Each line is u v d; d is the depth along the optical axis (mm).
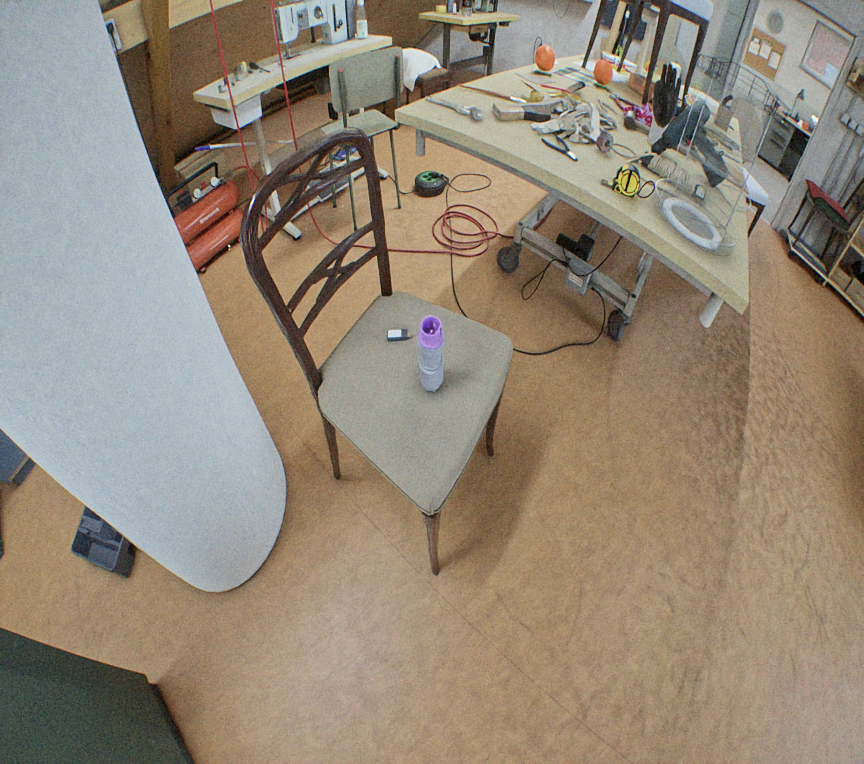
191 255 1705
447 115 947
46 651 452
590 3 2823
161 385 572
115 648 857
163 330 554
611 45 2744
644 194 787
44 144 250
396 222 2082
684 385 1576
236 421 859
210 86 1406
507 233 2076
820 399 1622
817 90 3325
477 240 1981
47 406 368
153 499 631
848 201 2001
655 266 2058
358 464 1299
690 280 728
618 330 1605
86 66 282
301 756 822
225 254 1927
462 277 1840
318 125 2989
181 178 1903
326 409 853
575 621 1061
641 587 1113
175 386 610
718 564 1145
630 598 1095
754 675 929
